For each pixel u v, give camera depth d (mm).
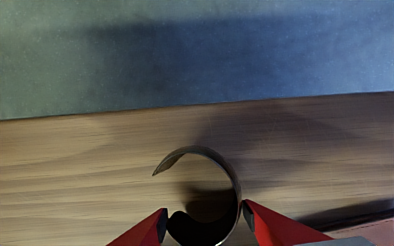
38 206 184
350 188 190
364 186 190
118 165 180
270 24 847
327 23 853
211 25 841
